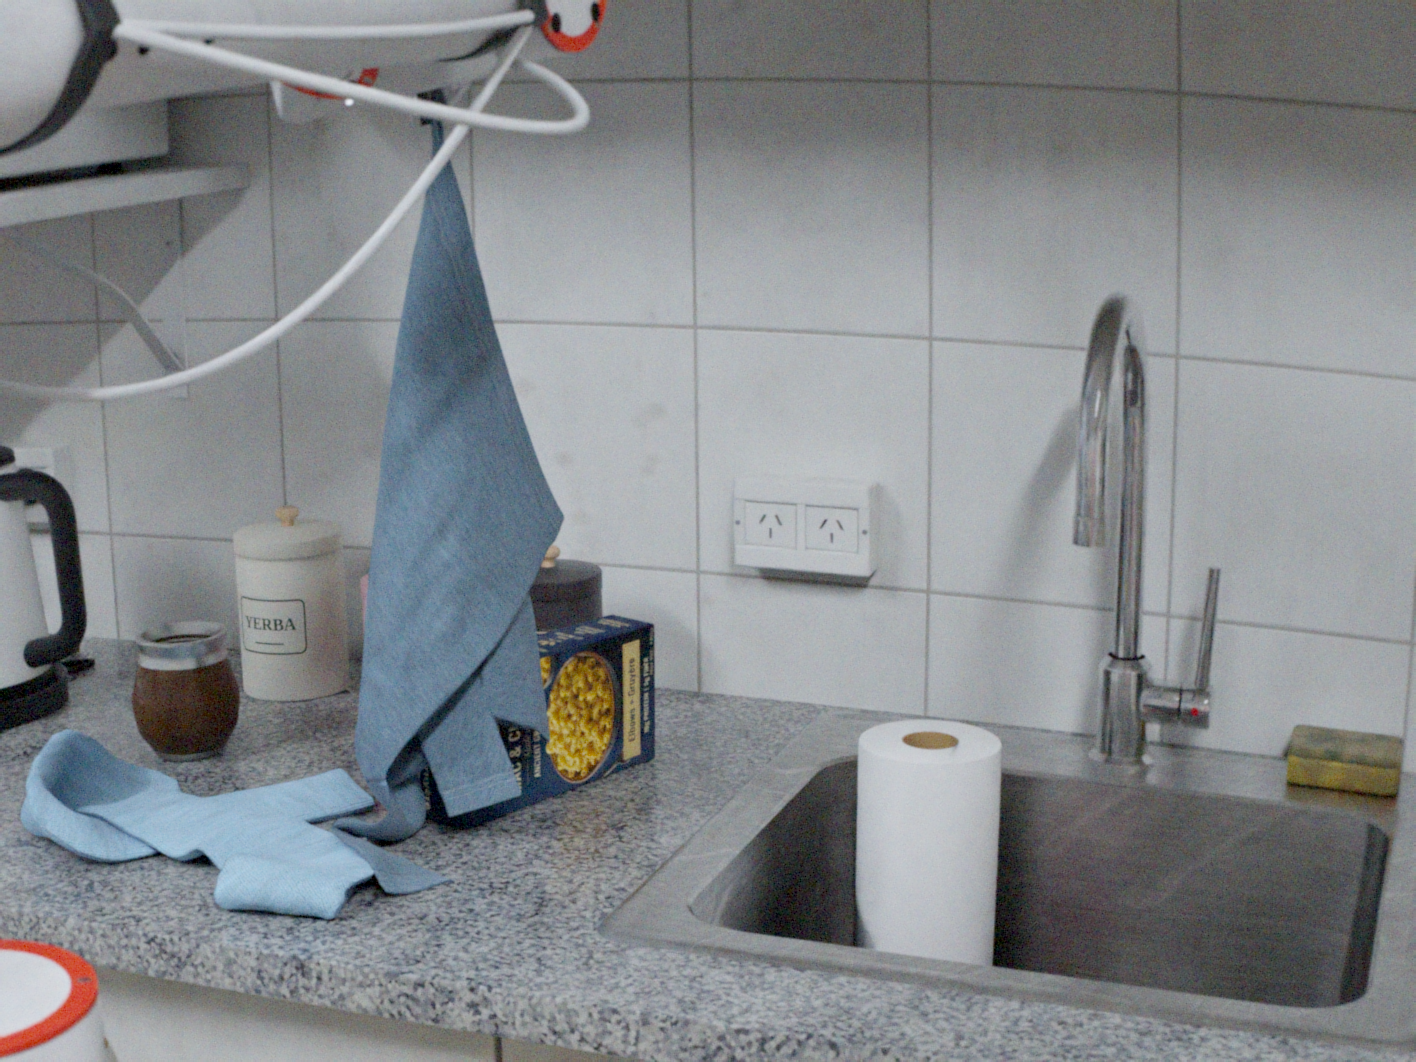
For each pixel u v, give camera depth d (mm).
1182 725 1608
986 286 1639
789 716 1779
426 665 1446
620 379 1789
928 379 1683
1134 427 1547
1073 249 1601
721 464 1778
